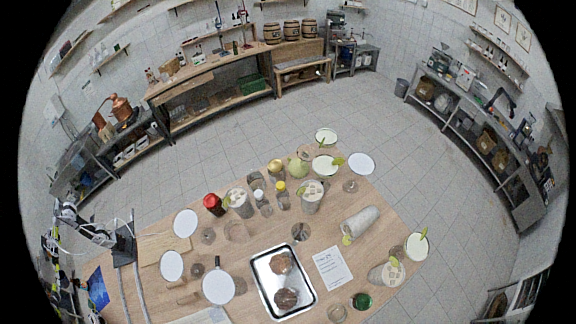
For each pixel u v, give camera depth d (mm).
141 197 1724
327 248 620
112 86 1423
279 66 2379
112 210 1591
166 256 438
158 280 521
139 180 1880
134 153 1929
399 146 2031
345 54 3047
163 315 429
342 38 2549
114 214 1559
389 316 982
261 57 2520
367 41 3086
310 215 702
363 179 788
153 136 2027
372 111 2458
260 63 2678
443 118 2078
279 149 2060
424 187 1666
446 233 1327
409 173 1787
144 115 1733
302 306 496
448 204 1509
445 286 1011
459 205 1478
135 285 482
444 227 1367
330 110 2473
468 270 1021
